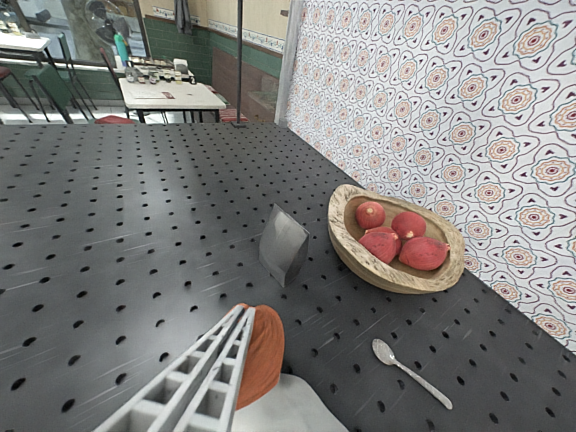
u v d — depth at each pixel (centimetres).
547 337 41.4
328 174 76.4
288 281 39.5
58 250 36.7
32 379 24.5
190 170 62.4
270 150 82.7
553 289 39.7
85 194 47.7
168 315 32.1
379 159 65.3
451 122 47.4
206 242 43.7
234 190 58.9
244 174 66.1
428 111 50.8
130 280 35.1
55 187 47.6
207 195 55.2
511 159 40.6
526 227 40.9
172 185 55.6
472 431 28.3
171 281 36.2
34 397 23.5
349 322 36.4
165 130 79.8
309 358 31.2
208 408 6.1
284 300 38.5
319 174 75.1
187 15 269.4
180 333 30.6
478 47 40.9
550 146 36.1
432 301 42.9
